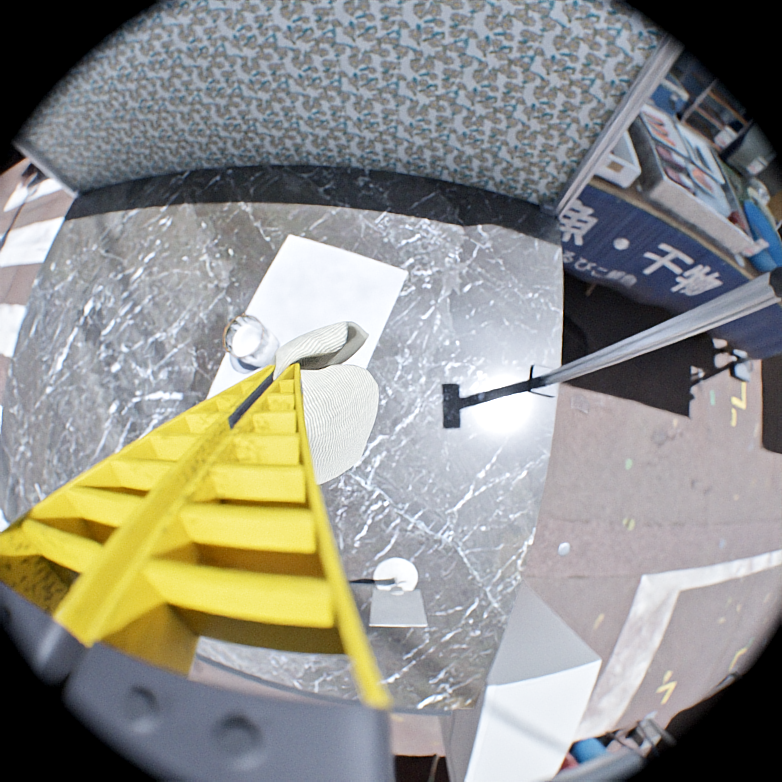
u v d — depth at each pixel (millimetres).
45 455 579
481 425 607
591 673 549
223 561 50
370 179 688
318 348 128
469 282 648
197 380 614
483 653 535
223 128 558
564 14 208
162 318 635
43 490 564
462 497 587
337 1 256
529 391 612
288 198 679
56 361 619
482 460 597
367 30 317
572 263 1183
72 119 382
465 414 609
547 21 232
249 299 640
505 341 631
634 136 721
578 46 256
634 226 828
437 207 676
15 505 549
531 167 574
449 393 615
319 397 148
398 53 362
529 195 665
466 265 654
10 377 611
